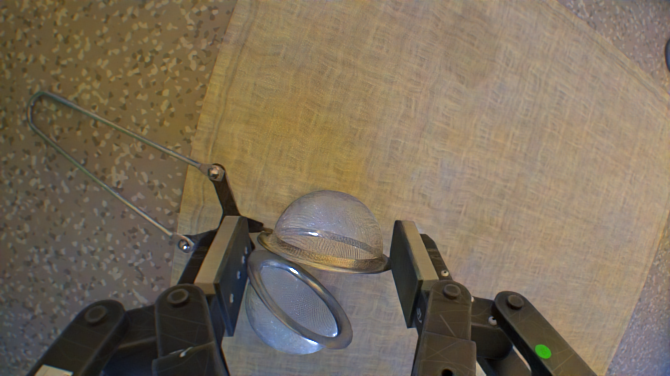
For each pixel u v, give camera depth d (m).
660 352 0.281
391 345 0.165
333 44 0.123
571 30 0.162
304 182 0.132
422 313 0.093
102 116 0.096
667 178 0.221
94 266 0.105
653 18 0.185
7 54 0.073
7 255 0.087
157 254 0.115
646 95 0.194
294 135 0.126
